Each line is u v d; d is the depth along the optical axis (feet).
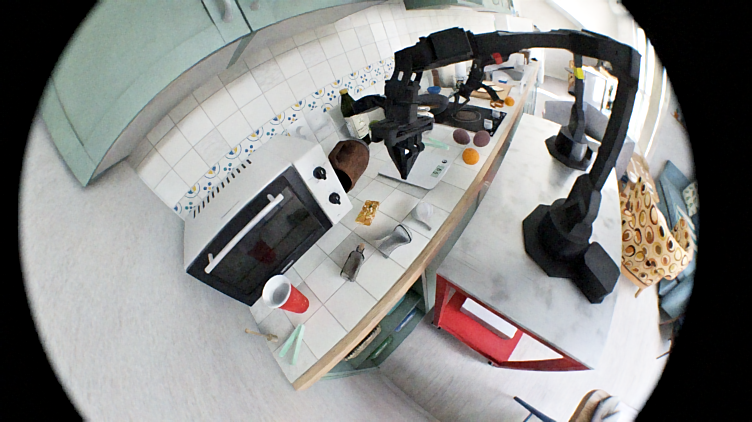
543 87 7.996
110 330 0.296
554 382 1.730
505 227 1.342
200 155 1.681
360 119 2.494
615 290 0.588
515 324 0.977
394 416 1.758
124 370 0.240
